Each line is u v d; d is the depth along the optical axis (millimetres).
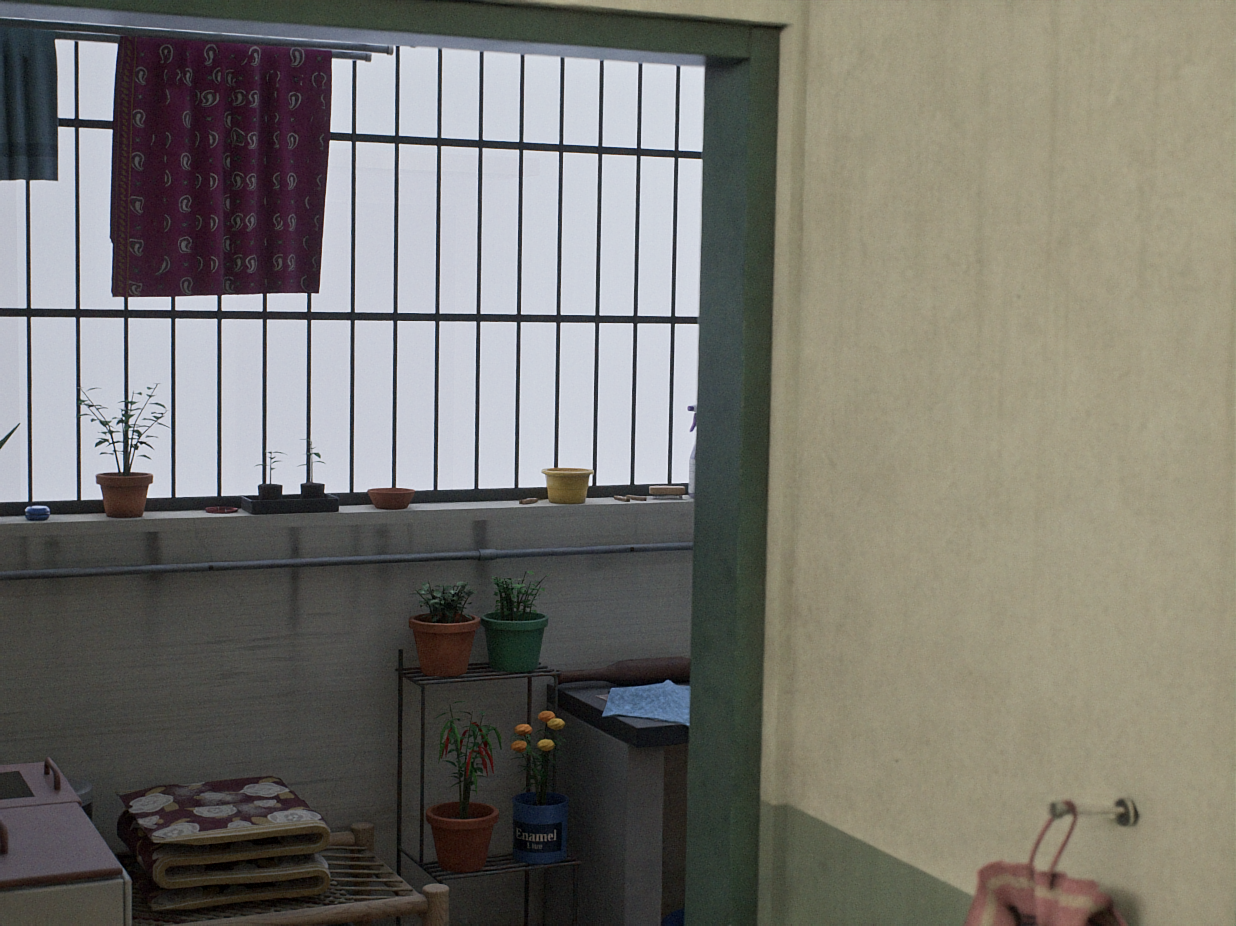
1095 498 1808
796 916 2328
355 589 4812
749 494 2316
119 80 4261
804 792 2305
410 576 4870
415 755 4917
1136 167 1747
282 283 4432
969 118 1977
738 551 2318
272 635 4733
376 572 4831
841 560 2219
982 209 1960
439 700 4932
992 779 1964
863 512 2174
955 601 2016
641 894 4657
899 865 2122
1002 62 1925
